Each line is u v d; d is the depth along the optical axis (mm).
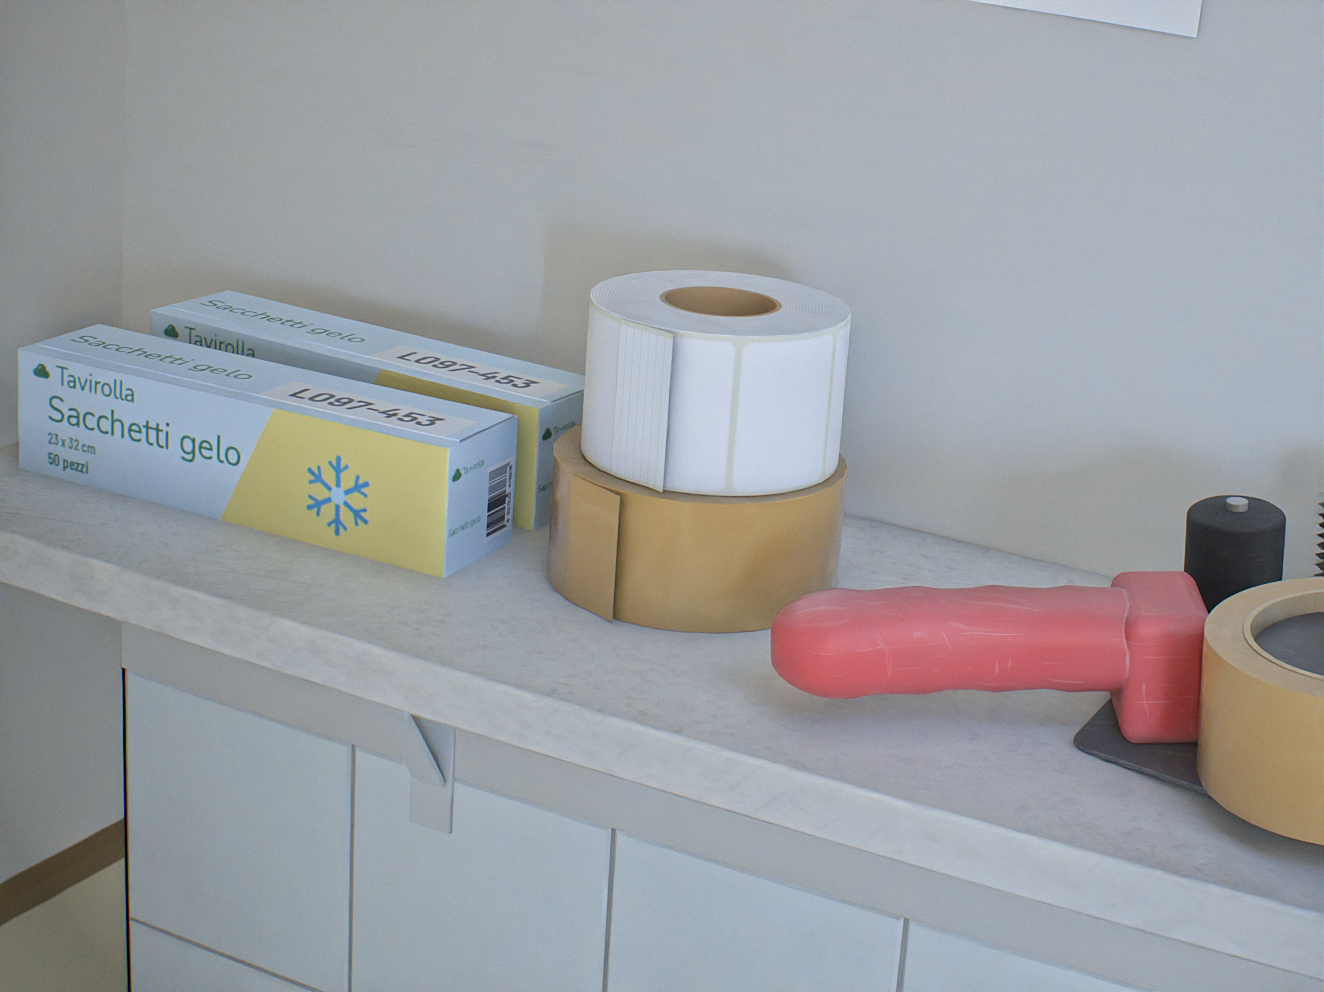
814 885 1024
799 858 1024
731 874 1042
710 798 747
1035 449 939
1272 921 670
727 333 821
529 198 1021
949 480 958
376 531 873
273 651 817
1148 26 885
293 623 811
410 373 943
